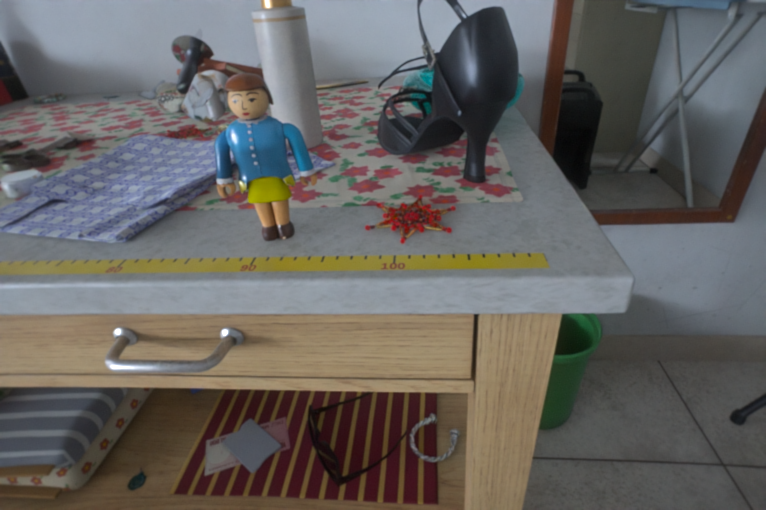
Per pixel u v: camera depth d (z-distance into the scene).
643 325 1.166
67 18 0.859
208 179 0.416
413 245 0.308
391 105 0.442
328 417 0.773
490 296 0.275
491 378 0.358
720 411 1.069
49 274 0.306
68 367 0.398
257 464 0.700
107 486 0.691
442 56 0.347
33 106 0.835
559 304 0.274
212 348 0.370
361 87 0.790
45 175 0.486
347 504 0.642
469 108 0.340
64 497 0.682
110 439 0.731
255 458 0.709
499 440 0.402
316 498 0.651
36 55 0.902
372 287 0.278
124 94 0.894
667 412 1.075
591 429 1.048
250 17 0.834
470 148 0.376
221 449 0.731
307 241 0.322
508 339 0.333
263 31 0.436
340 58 0.862
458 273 0.275
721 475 0.939
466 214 0.342
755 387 1.123
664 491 0.916
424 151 0.471
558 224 0.320
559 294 0.270
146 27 0.857
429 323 0.338
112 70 0.906
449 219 0.337
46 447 0.644
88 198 0.411
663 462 0.969
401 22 0.820
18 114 0.779
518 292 0.271
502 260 0.284
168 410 0.810
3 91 0.865
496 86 0.324
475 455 0.417
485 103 0.332
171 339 0.368
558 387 0.963
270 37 0.437
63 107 0.811
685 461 0.968
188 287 0.289
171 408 0.813
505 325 0.326
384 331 0.345
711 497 0.902
